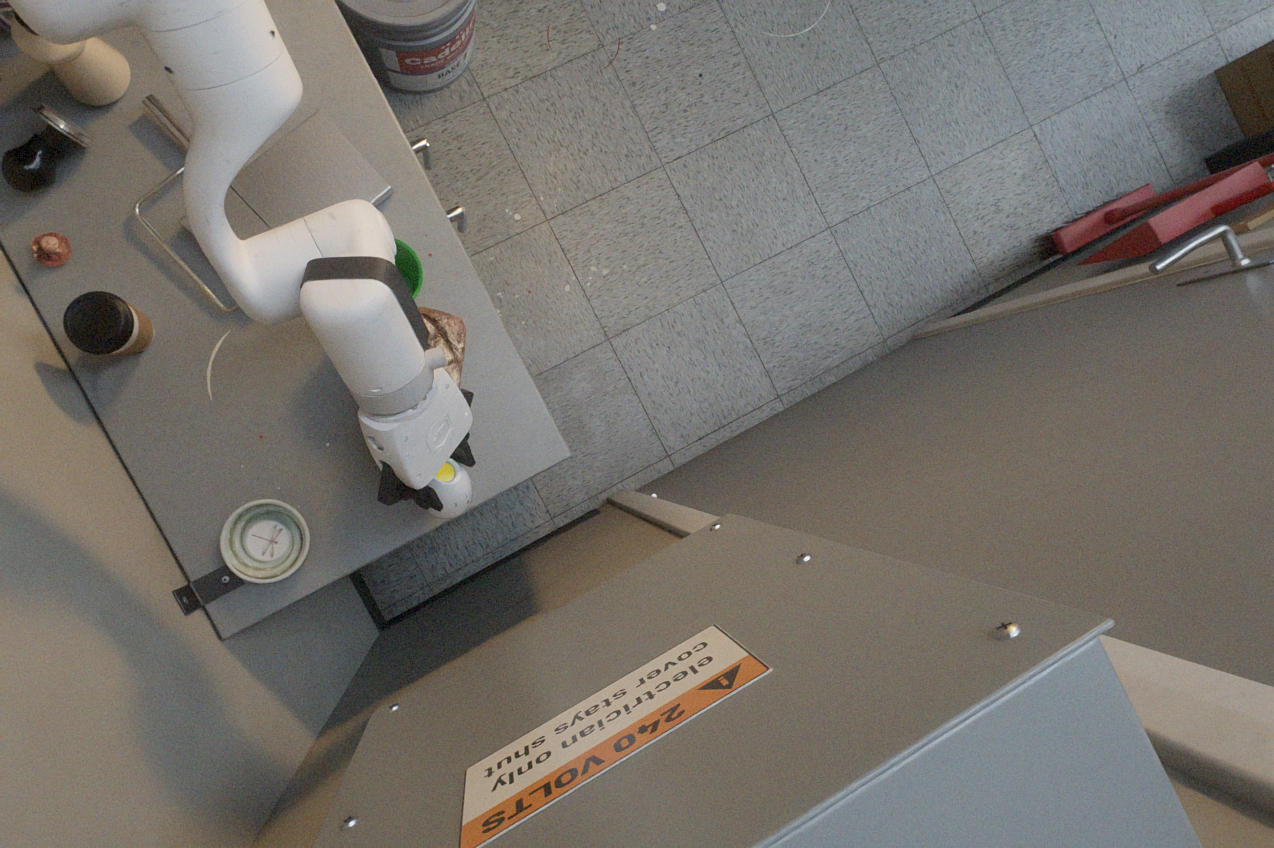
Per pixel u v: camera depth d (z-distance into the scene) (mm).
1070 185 2250
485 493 1078
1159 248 1615
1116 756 289
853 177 2143
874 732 290
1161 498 594
